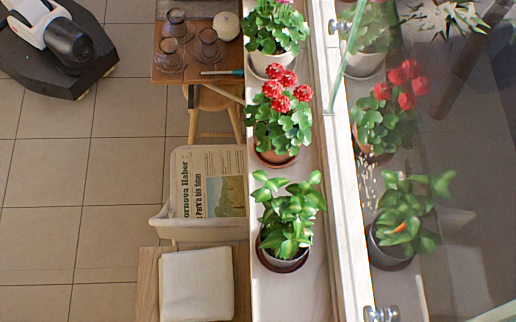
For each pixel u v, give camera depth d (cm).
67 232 218.7
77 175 230.2
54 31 221.1
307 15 142.2
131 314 204.7
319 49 129.1
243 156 185.2
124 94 249.4
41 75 232.7
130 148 236.7
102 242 217.1
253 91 135.1
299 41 142.7
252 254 115.9
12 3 222.3
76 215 222.1
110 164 232.9
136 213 223.0
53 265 212.5
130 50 261.0
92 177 230.0
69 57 223.9
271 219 107.7
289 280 113.6
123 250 215.8
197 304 125.5
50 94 240.8
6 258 213.3
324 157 119.5
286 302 111.5
